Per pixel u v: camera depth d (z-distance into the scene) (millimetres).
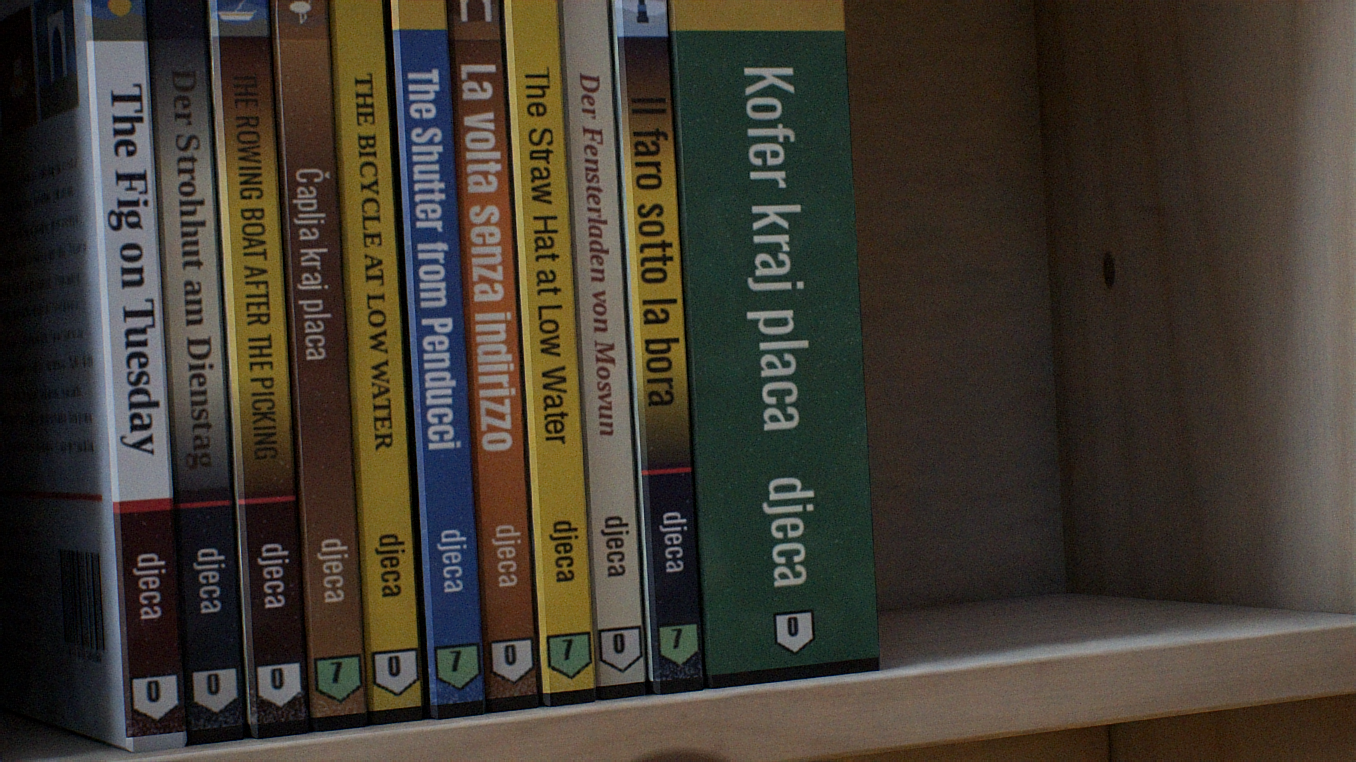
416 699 685
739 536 722
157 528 656
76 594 685
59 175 679
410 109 685
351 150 681
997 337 938
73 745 674
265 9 670
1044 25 942
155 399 657
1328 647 794
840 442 735
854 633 736
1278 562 849
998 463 937
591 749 695
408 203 684
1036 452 944
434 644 684
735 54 724
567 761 692
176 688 657
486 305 694
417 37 686
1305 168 829
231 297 666
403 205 684
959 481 931
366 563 680
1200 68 870
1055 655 756
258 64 669
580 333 706
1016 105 943
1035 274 945
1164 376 894
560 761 692
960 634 823
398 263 686
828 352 734
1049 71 941
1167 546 897
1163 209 890
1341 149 814
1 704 758
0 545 750
